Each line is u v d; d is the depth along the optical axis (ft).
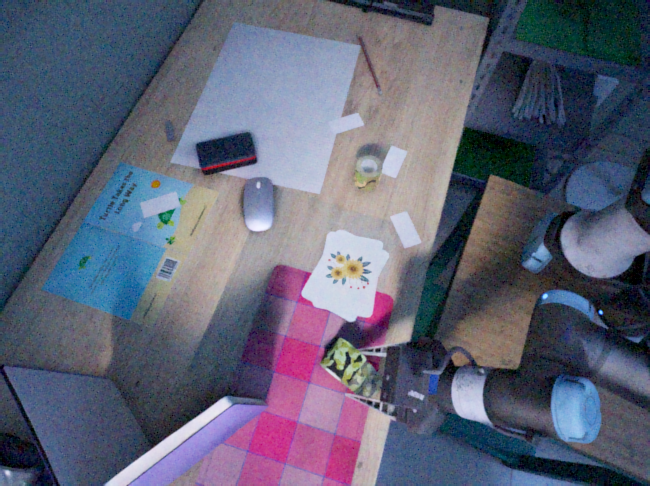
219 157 2.707
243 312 2.411
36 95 2.275
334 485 2.067
